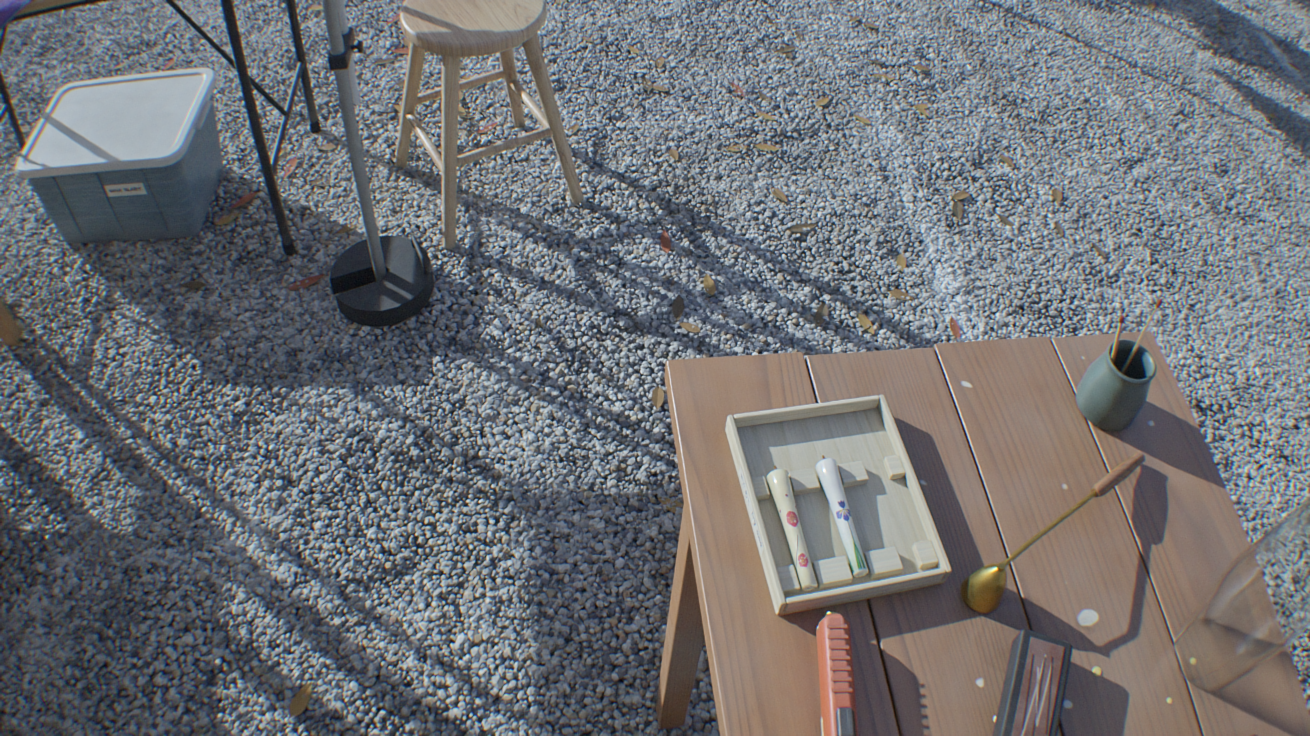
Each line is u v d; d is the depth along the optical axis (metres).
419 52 1.920
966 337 1.950
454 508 1.634
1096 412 0.814
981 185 2.300
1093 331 1.983
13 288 1.859
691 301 1.962
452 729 1.362
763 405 0.820
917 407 0.828
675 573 1.067
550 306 1.922
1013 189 2.278
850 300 1.994
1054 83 2.612
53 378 1.714
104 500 1.556
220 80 2.382
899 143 2.356
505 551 1.572
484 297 1.927
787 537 0.723
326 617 1.468
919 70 2.581
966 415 0.826
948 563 0.707
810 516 0.745
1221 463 1.785
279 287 1.922
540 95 1.931
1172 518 0.765
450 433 1.716
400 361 1.807
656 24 2.637
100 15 2.617
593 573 1.565
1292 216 2.361
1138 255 2.158
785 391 0.831
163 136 1.828
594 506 1.636
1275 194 2.418
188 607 1.445
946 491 0.774
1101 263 2.132
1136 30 2.897
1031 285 2.065
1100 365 0.806
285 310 1.873
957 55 2.656
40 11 1.426
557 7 2.670
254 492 1.600
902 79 2.546
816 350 1.905
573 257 2.022
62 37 2.567
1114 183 2.330
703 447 0.788
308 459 1.652
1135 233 2.236
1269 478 1.745
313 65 2.426
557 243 2.049
